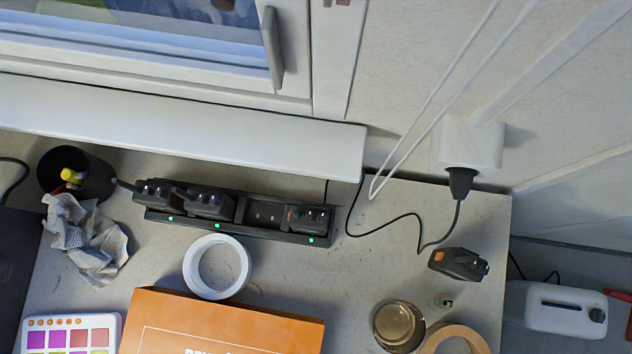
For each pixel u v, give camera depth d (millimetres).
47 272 768
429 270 765
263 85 524
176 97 608
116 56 514
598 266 1487
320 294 760
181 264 769
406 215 777
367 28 360
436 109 505
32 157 802
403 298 758
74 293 762
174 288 763
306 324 679
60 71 565
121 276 767
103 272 746
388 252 771
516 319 1325
